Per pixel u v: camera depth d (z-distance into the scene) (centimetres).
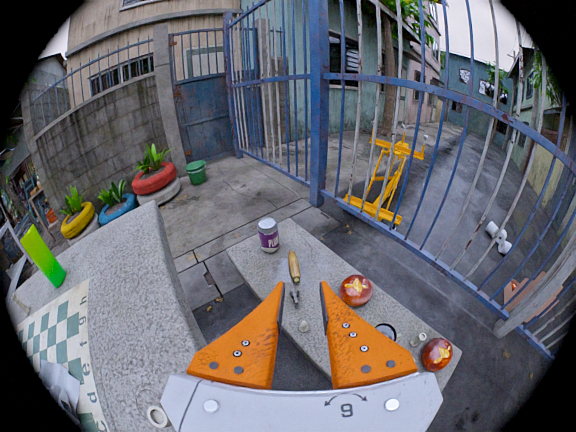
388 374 5.5
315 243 70.4
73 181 119.5
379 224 118.2
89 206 127.9
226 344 7.8
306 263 63.4
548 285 23.3
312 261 63.9
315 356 39.2
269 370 6.7
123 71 174.3
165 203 177.0
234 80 194.3
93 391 6.8
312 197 159.9
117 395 8.5
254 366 6.6
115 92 115.2
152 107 157.4
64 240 125.7
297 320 47.6
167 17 153.2
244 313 90.7
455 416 27.9
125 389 9.8
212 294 98.9
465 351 55.2
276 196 177.0
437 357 28.6
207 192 188.9
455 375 47.1
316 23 75.8
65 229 97.1
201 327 82.2
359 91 88.3
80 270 22.8
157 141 182.9
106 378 9.7
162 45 119.1
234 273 111.2
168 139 190.8
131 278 23.9
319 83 102.0
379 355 6.6
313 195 157.7
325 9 69.5
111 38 111.9
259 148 291.0
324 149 133.7
